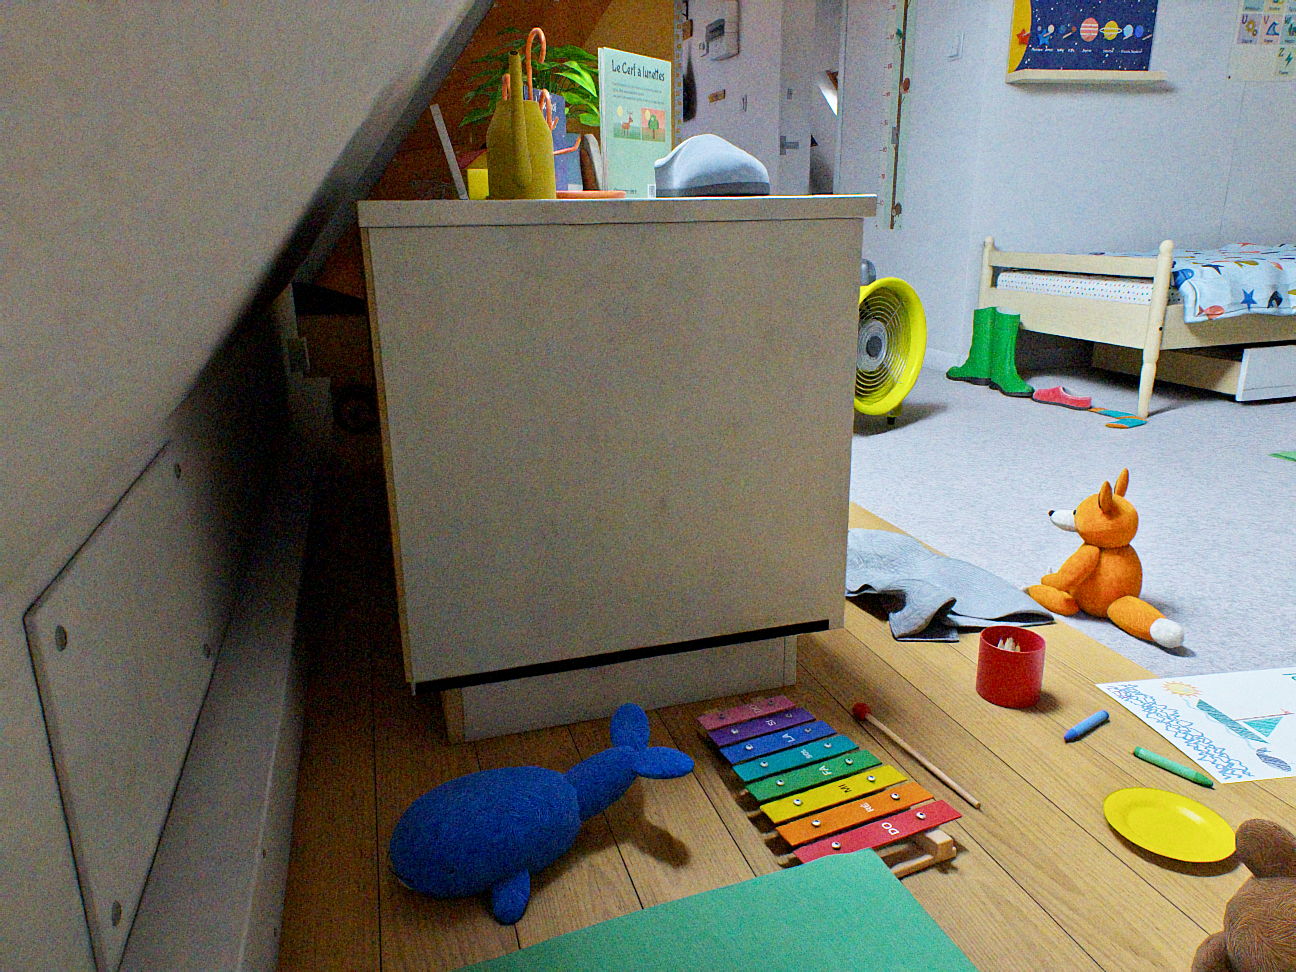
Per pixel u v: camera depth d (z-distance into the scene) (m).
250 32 0.202
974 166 3.150
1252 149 3.454
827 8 9.007
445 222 0.895
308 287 4.261
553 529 1.019
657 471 1.037
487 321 0.938
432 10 0.827
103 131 0.149
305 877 0.859
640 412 1.013
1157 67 3.246
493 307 0.936
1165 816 0.919
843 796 0.909
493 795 0.838
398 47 0.697
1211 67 3.310
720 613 1.111
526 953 0.674
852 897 0.714
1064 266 2.842
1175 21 3.219
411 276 0.905
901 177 3.565
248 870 0.678
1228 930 0.561
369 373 2.765
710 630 1.113
